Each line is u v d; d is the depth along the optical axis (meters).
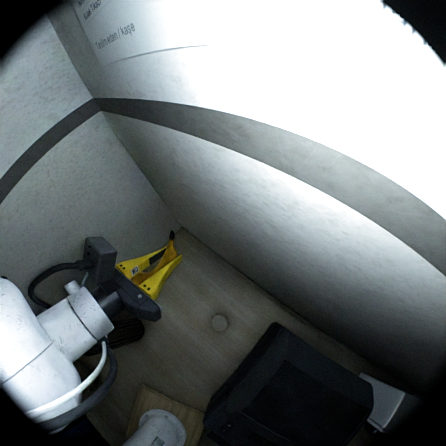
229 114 0.065
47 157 0.149
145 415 0.225
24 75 0.073
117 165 0.247
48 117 0.125
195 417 0.229
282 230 0.113
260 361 0.219
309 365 0.167
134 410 0.236
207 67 0.051
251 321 0.341
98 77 0.104
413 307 0.060
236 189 0.113
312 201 0.072
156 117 0.105
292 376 0.247
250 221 0.139
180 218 0.418
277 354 0.190
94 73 0.102
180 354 0.318
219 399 0.215
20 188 0.134
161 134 0.121
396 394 0.116
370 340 0.152
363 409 0.113
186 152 0.119
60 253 0.228
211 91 0.060
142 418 0.220
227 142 0.081
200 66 0.052
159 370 0.301
